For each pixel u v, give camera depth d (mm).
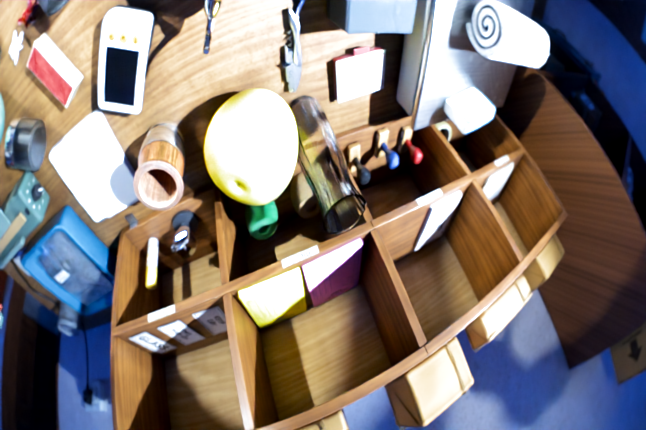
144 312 428
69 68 186
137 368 345
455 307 453
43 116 198
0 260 199
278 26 309
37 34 123
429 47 307
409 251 509
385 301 378
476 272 442
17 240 219
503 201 549
